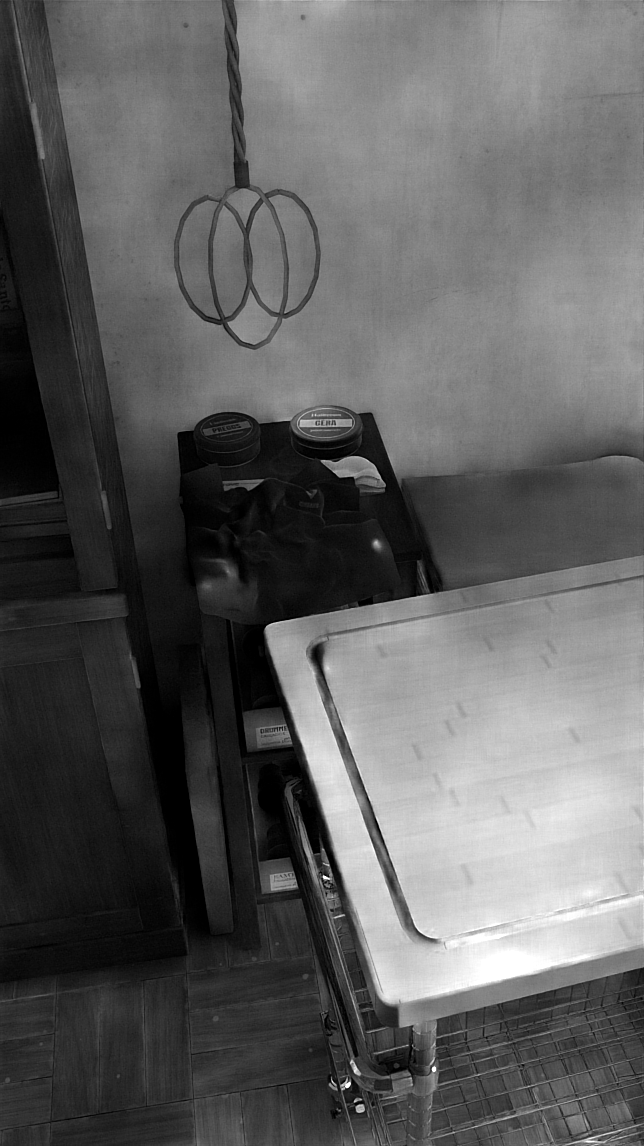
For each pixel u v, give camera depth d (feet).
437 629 3.601
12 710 4.853
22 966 5.924
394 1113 5.382
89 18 4.273
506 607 3.677
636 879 2.823
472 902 2.784
